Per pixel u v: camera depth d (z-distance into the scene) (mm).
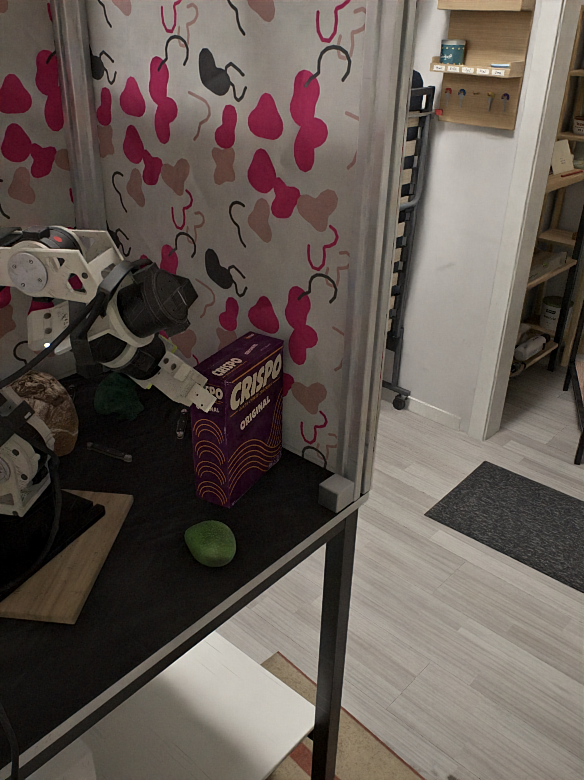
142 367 807
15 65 1126
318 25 871
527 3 2009
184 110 1074
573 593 1985
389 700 1666
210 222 1121
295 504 1058
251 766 1271
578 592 1989
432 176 2456
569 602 1955
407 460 2552
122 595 888
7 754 698
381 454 2582
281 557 957
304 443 1154
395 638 1830
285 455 1172
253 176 1027
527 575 2045
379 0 769
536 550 2134
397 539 2171
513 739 1584
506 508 2310
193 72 1035
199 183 1107
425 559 2095
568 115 3060
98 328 732
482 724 1615
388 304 949
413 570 2053
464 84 2254
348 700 1664
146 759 1278
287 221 1014
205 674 1443
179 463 1145
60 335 696
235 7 945
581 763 1537
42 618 844
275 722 1350
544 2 2013
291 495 1077
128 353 793
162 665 847
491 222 2364
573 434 2733
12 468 845
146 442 1198
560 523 2249
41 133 1196
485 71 2110
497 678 1727
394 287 2643
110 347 770
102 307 715
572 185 3171
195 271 1186
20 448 841
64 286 717
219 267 1143
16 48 1119
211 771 1261
